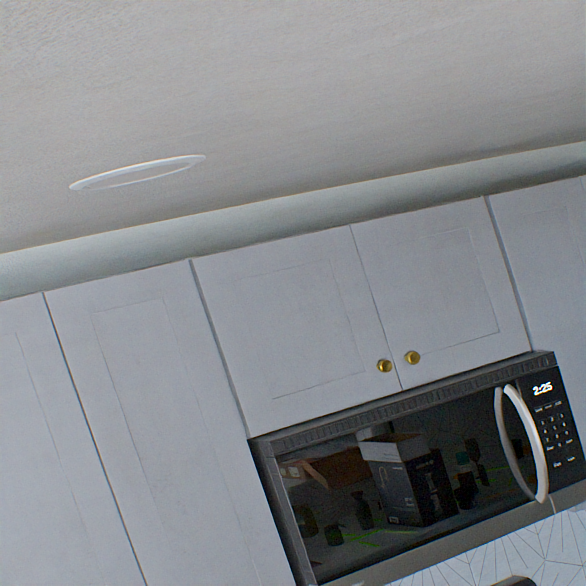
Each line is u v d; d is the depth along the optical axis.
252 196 2.520
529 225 2.764
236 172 1.817
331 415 2.460
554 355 2.672
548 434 2.645
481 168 3.125
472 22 0.894
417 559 2.446
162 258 2.654
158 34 0.693
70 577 2.161
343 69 1.001
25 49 0.648
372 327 2.519
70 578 2.160
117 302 2.241
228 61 0.839
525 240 2.745
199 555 2.292
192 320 2.315
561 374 2.770
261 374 2.381
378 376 2.518
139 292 2.265
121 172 1.388
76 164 1.242
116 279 2.244
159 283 2.287
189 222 2.693
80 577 2.170
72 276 2.547
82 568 2.174
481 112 1.706
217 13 0.672
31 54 0.664
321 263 2.477
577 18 0.979
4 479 2.115
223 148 1.426
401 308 2.560
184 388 2.304
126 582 2.207
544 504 2.625
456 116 1.685
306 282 2.455
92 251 2.574
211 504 2.313
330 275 2.485
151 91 0.893
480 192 3.116
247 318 2.382
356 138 1.693
